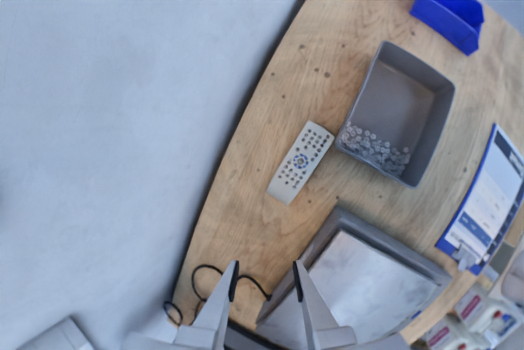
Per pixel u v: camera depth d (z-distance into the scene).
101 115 0.139
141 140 0.209
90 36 0.082
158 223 0.337
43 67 0.059
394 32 0.256
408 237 0.316
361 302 0.253
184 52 0.190
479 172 0.244
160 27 0.139
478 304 0.642
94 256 0.198
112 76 0.128
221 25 0.209
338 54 0.300
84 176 0.148
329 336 0.060
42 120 0.079
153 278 0.414
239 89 0.357
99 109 0.133
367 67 0.289
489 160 0.229
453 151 0.264
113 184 0.195
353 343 0.054
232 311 0.475
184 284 0.510
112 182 0.192
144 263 0.345
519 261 0.193
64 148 0.112
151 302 0.461
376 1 0.248
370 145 0.312
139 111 0.183
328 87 0.317
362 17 0.268
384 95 0.288
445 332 0.766
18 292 0.069
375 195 0.325
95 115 0.132
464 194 0.266
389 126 0.296
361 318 0.257
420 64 0.210
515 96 0.171
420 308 0.270
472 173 0.253
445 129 0.263
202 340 0.057
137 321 0.412
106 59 0.111
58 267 0.132
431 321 0.315
